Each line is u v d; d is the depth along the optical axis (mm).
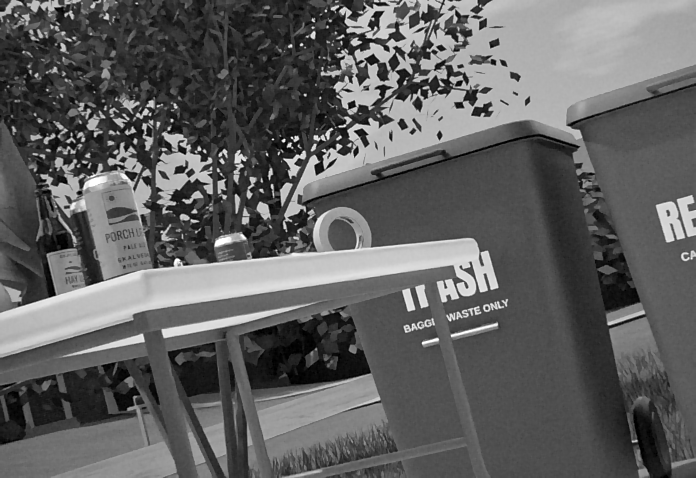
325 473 2768
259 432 2829
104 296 1660
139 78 7886
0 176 2316
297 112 6832
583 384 3432
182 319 1768
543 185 3461
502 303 3451
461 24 7057
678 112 3274
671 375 3345
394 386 3549
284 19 6498
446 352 2657
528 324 3434
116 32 7171
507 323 3450
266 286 1910
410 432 3542
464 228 3470
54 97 8413
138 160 7243
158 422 7790
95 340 1785
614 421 3684
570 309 3449
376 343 3558
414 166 3475
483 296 3465
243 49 7143
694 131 3263
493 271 3454
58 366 2338
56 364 2335
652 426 3828
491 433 3478
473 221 3462
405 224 3516
